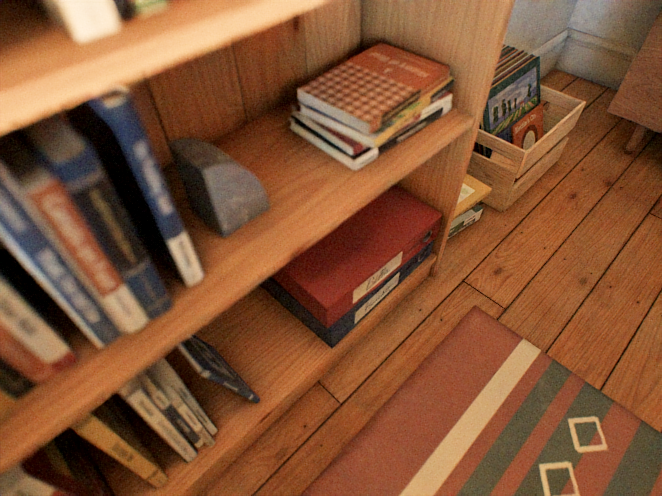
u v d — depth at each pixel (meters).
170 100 0.647
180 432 0.701
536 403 0.928
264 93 0.770
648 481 0.828
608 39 1.704
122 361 0.478
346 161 0.693
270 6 0.355
